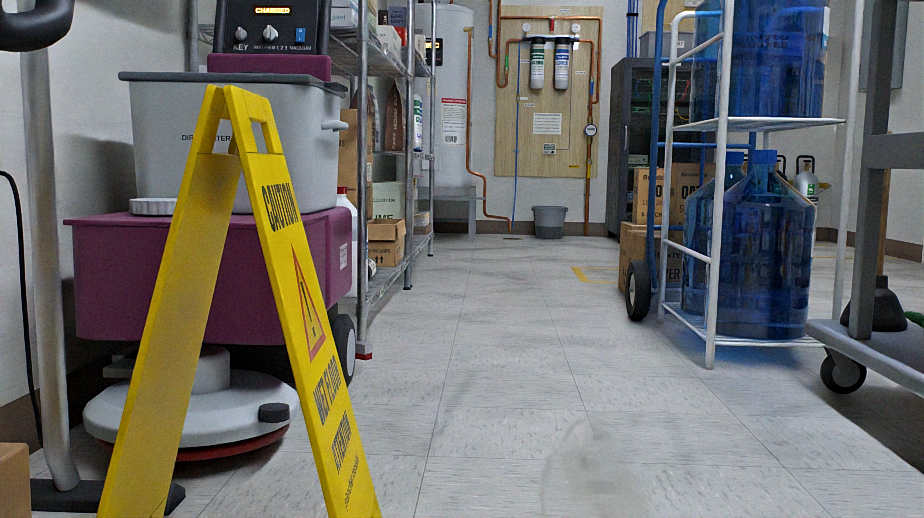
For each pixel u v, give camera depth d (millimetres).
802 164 5999
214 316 1385
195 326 1045
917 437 1613
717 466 1436
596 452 1491
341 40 2345
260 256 1369
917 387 1443
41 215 1125
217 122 896
